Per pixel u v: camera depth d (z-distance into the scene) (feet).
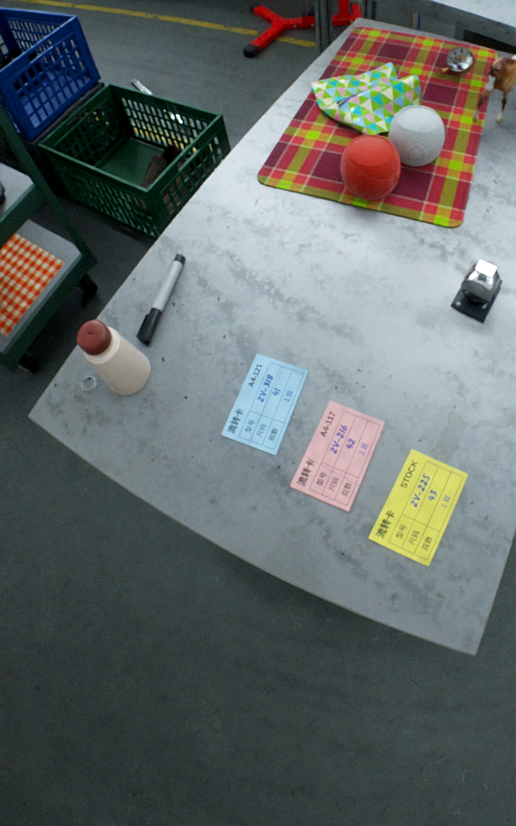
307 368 1.883
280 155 2.633
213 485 1.564
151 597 3.026
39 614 2.772
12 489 3.387
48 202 3.599
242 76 7.356
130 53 7.864
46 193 3.542
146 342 1.865
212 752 2.332
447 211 2.421
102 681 2.542
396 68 3.219
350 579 1.393
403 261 2.231
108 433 1.641
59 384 1.742
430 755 2.420
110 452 1.595
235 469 1.609
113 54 7.860
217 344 1.924
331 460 1.650
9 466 3.513
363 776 2.310
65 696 2.411
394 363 1.914
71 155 5.699
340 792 2.226
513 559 3.390
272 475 1.607
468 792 2.237
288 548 1.447
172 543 3.326
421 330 2.012
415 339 1.985
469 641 1.268
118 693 2.506
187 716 2.480
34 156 5.571
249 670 2.763
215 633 2.915
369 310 2.063
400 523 1.517
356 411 1.774
